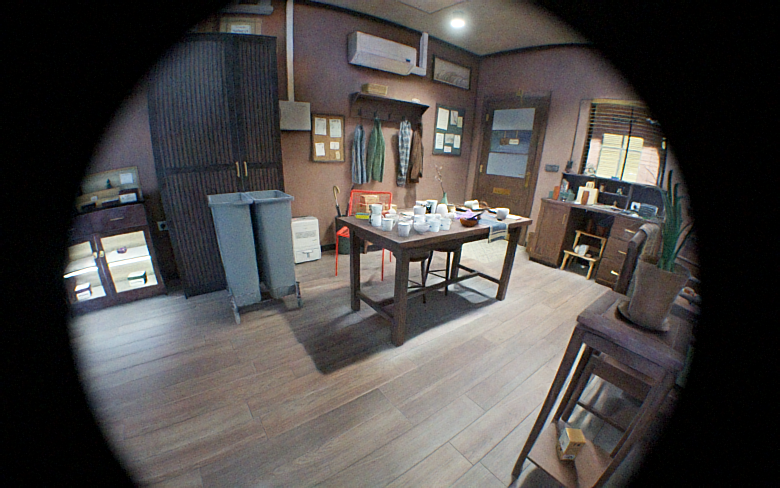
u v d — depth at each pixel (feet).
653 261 2.282
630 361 2.110
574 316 7.399
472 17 8.713
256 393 4.691
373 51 9.199
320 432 4.070
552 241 10.551
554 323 7.056
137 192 6.694
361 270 9.978
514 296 8.442
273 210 6.183
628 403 4.505
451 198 15.190
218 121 6.490
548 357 5.789
